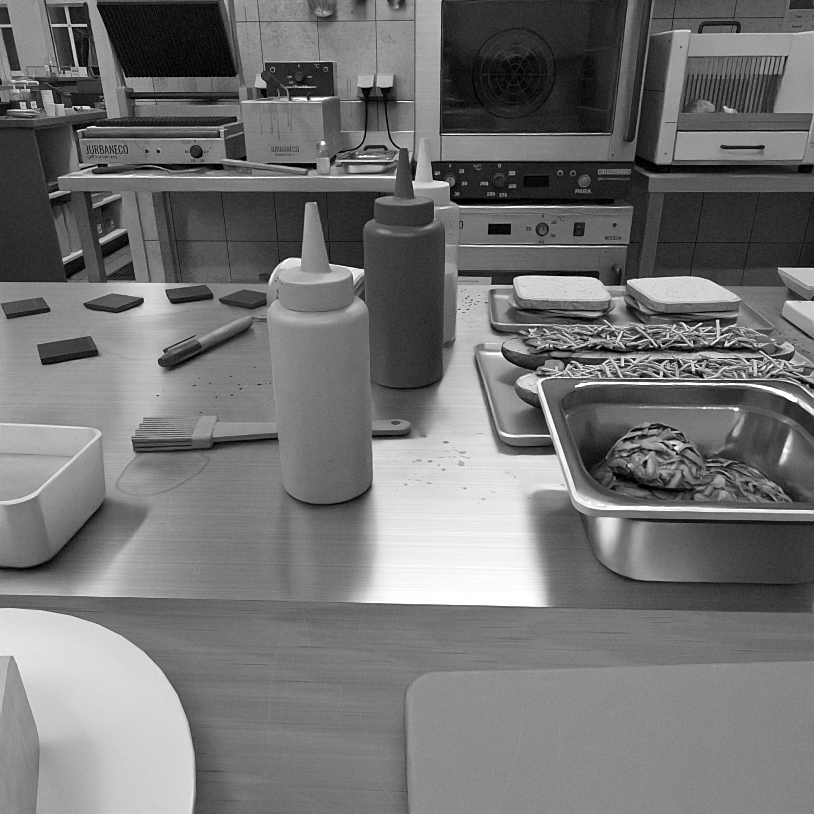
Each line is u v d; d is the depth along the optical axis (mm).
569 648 289
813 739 234
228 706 263
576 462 377
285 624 302
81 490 425
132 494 470
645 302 766
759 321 769
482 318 805
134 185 1955
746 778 221
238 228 2697
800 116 1858
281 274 417
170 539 424
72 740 238
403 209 565
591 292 775
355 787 233
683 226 2630
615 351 625
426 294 590
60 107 4185
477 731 237
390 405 595
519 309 780
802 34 1915
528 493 469
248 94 2267
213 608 312
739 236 2637
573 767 225
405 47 2410
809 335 746
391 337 603
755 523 350
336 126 2271
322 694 268
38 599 317
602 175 1908
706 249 2662
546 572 395
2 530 381
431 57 1798
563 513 447
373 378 634
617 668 262
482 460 509
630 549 370
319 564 402
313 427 429
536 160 1895
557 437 403
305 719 258
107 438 543
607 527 372
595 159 1888
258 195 2641
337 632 298
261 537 426
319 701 265
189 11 2069
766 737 235
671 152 1907
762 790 217
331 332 405
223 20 2104
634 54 1777
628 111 1834
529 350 619
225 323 793
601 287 794
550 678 258
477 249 1998
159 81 2486
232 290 914
